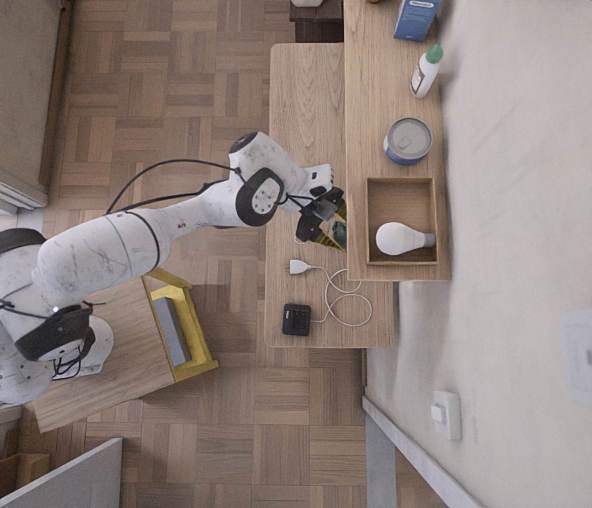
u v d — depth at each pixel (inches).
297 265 48.62
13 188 72.57
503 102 23.84
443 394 30.71
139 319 50.25
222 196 32.71
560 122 18.55
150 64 87.50
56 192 82.65
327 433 73.70
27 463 68.37
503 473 23.53
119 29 89.13
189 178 82.77
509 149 23.11
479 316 26.86
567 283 17.98
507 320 23.20
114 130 84.89
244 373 75.79
